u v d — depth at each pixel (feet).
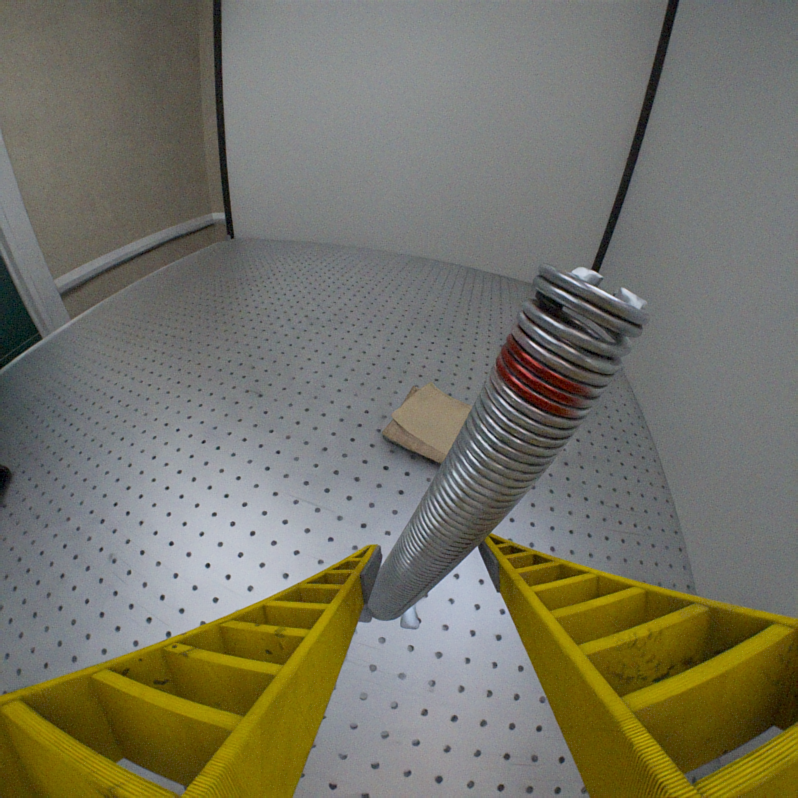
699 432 1.027
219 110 2.266
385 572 0.354
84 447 1.003
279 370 1.511
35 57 0.867
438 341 1.835
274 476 1.072
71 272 2.120
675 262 1.337
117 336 1.647
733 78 0.647
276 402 1.347
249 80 2.070
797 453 0.528
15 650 0.403
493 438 0.194
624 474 1.200
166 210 3.060
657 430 1.353
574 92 1.625
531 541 0.964
